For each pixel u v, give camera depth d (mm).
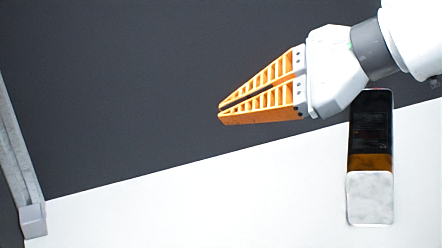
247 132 1530
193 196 1476
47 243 1437
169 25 1374
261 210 1432
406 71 840
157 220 1445
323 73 851
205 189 1485
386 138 1359
